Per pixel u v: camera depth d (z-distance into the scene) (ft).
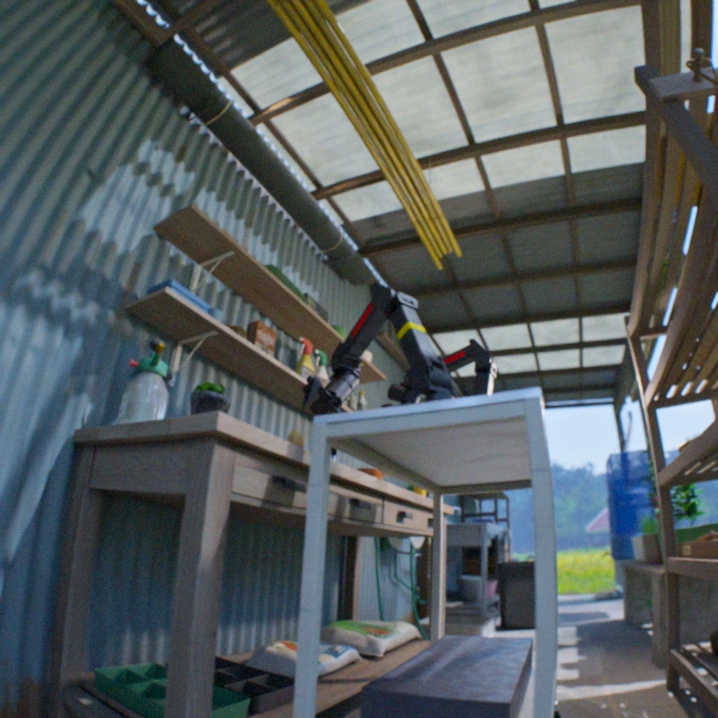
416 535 5.777
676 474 3.559
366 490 4.157
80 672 2.556
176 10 4.685
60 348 3.374
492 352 13.009
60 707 2.306
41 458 3.028
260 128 6.751
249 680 2.984
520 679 2.204
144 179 4.448
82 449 3.413
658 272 4.049
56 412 3.215
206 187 5.458
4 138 2.948
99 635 3.058
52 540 2.931
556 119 5.492
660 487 4.310
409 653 4.712
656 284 4.247
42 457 3.034
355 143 6.870
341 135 6.748
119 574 3.440
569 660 5.331
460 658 2.742
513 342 12.599
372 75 5.246
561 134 5.500
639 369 4.988
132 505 3.742
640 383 4.926
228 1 4.616
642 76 2.245
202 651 2.046
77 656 2.585
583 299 9.947
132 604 3.461
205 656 2.053
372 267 10.174
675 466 3.569
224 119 5.144
